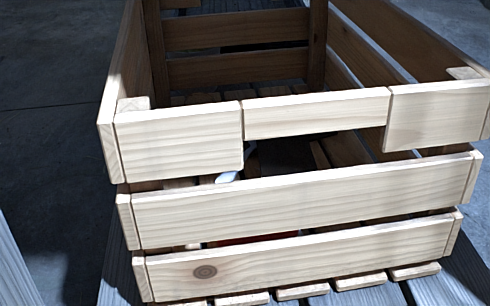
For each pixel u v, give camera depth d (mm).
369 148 591
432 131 313
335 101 288
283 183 319
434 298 391
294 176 324
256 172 539
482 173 889
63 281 704
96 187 904
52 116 1159
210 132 287
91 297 678
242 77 698
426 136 314
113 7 1961
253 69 693
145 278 354
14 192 899
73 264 735
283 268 369
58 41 1638
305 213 338
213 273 360
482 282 401
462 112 307
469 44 1469
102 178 929
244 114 284
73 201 870
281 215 335
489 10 1782
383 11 460
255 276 369
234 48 788
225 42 662
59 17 1894
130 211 315
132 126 277
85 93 1260
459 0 1902
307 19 660
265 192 321
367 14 502
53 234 793
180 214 321
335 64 636
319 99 286
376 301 393
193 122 282
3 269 245
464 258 427
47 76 1375
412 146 318
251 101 286
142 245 333
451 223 371
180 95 737
